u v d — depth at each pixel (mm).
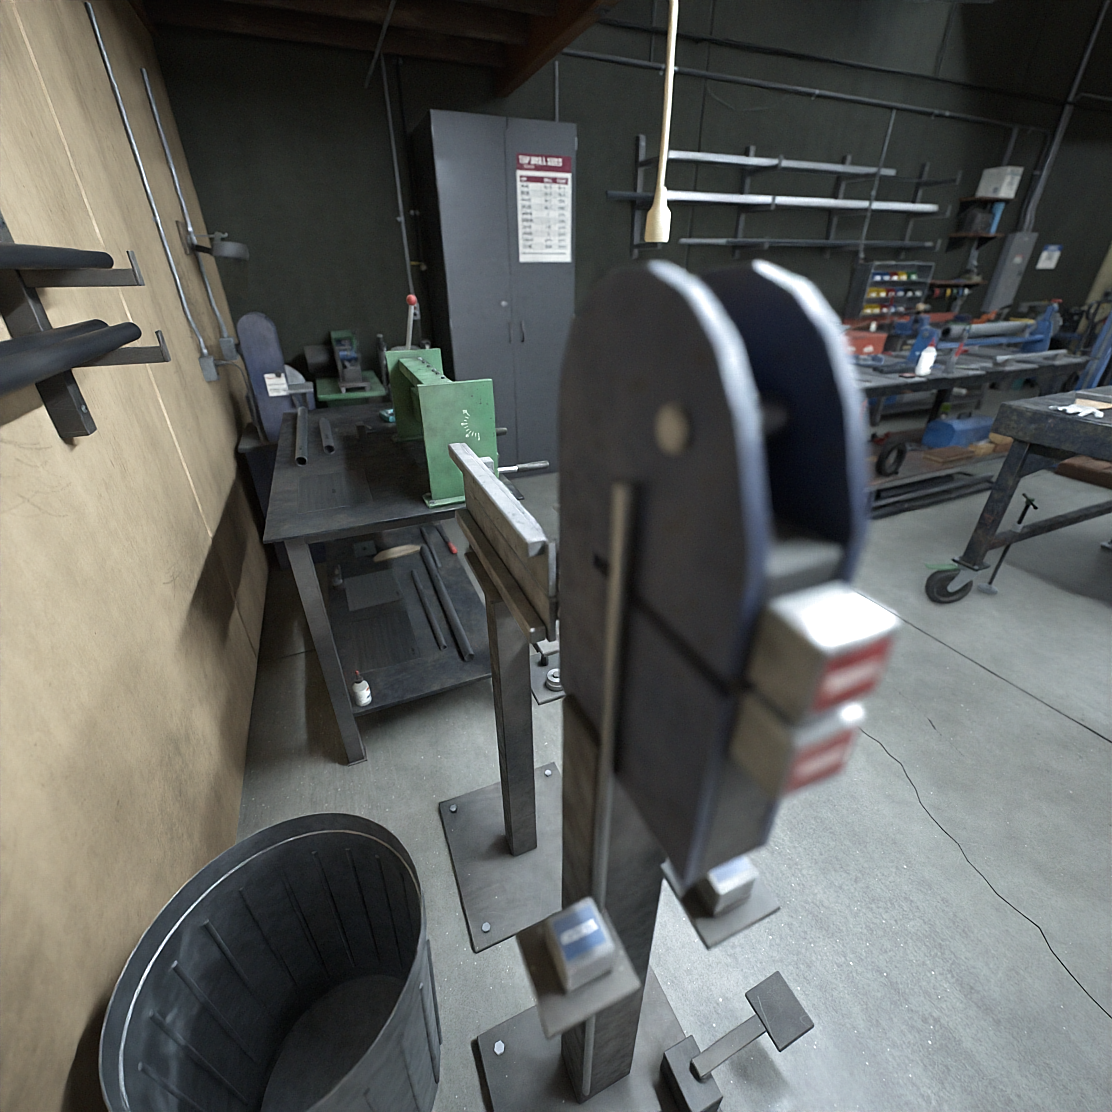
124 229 1681
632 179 4009
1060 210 6006
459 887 1404
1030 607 2551
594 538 461
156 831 1086
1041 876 1431
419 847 1512
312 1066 1095
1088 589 2689
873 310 5313
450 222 3154
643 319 326
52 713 839
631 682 448
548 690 1197
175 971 858
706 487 301
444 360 3798
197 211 3018
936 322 5877
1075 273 6619
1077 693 2039
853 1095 1055
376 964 1211
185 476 1771
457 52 3070
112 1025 724
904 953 1273
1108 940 1295
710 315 277
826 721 311
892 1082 1072
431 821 1583
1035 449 2154
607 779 516
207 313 2696
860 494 302
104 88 1782
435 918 1347
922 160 4967
